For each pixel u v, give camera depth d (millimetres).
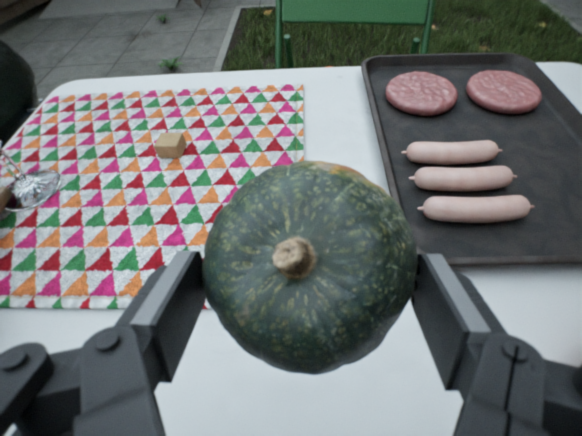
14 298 294
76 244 329
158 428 54
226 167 389
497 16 2266
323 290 90
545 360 74
